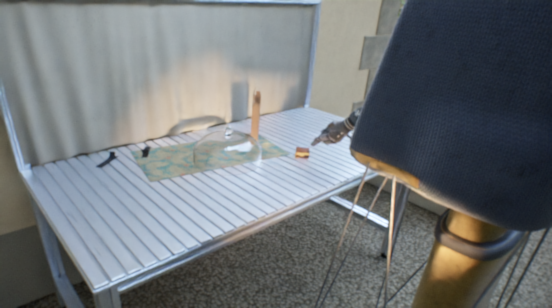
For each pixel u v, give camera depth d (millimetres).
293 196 1268
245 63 1885
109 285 867
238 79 1885
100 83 1458
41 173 1340
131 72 1512
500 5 567
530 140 570
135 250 970
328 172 1452
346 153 1635
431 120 684
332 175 1429
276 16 1891
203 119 1827
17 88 1266
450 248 768
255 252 2091
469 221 748
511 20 561
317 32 2082
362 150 831
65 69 1348
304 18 2035
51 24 1265
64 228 1043
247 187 1313
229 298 1765
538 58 548
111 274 884
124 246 1000
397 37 697
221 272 1928
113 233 1050
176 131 1751
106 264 915
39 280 1665
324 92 2417
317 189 1323
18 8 1183
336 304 1758
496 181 611
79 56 1364
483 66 605
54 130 1397
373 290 1852
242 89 1924
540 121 567
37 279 1657
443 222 818
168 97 1666
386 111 757
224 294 1787
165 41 1551
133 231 1047
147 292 1776
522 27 553
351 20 2311
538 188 579
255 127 1636
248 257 2048
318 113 2168
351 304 1761
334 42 2291
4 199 1439
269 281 1883
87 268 899
